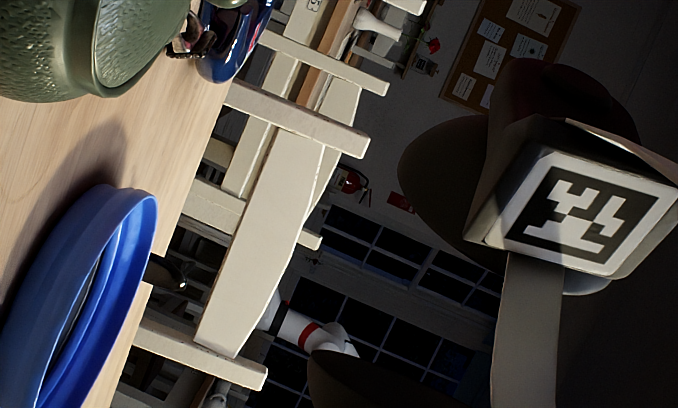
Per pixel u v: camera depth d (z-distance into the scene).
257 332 4.090
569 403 5.230
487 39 5.254
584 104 0.121
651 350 4.376
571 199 0.097
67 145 0.432
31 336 0.432
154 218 0.570
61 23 0.199
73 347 0.588
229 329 1.090
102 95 0.229
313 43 1.937
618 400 4.513
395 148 5.472
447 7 5.249
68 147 0.435
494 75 5.295
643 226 0.098
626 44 5.177
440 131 0.134
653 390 4.138
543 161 0.093
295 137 1.030
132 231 0.586
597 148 0.092
